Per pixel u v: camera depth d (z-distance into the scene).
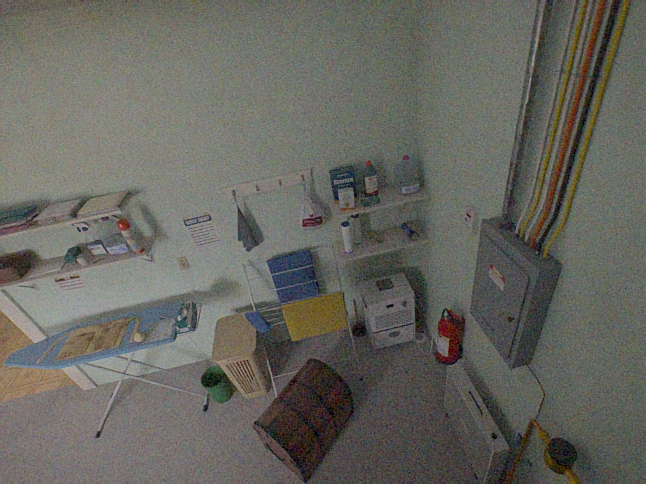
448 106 1.789
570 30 0.976
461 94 1.637
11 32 1.656
